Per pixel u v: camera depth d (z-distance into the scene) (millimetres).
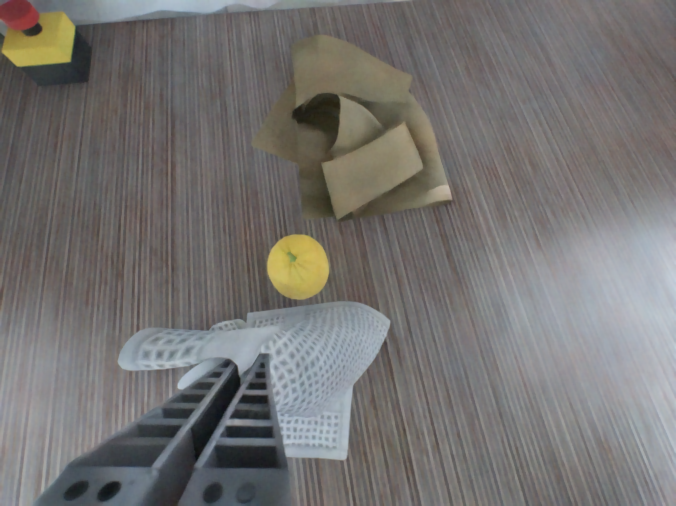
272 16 479
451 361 326
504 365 327
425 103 437
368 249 362
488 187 397
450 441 301
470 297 349
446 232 374
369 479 288
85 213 360
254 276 345
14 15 350
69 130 395
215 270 345
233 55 449
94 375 306
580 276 363
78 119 402
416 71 456
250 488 66
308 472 288
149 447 80
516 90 453
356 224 371
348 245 362
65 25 390
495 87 453
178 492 81
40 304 325
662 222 392
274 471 71
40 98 410
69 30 396
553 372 327
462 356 328
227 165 389
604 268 368
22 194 364
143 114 409
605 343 339
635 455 305
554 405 316
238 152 396
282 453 76
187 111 413
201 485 68
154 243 352
